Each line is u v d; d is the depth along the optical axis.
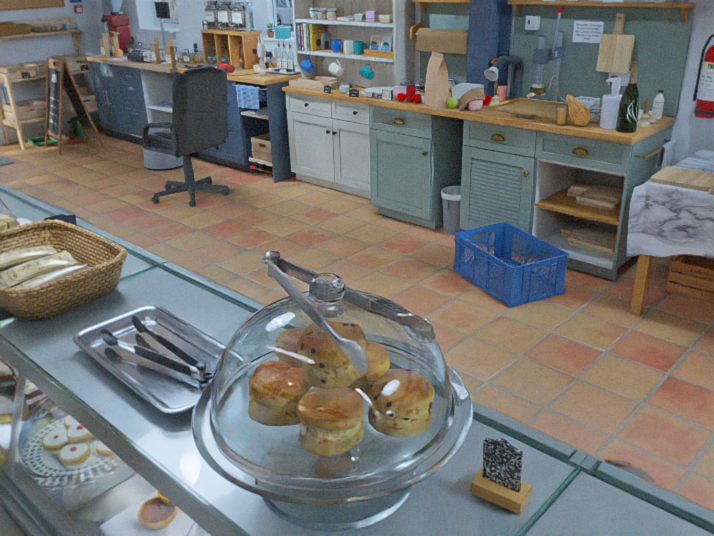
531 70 4.576
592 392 3.058
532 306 3.819
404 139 4.758
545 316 3.710
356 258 4.494
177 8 7.064
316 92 5.517
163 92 7.188
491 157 4.317
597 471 0.814
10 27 7.179
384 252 4.575
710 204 3.207
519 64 4.544
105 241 1.322
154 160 6.489
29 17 7.515
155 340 1.113
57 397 1.041
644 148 3.833
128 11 7.722
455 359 3.337
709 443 2.725
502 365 3.278
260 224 5.123
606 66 4.157
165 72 6.623
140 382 1.002
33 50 7.639
